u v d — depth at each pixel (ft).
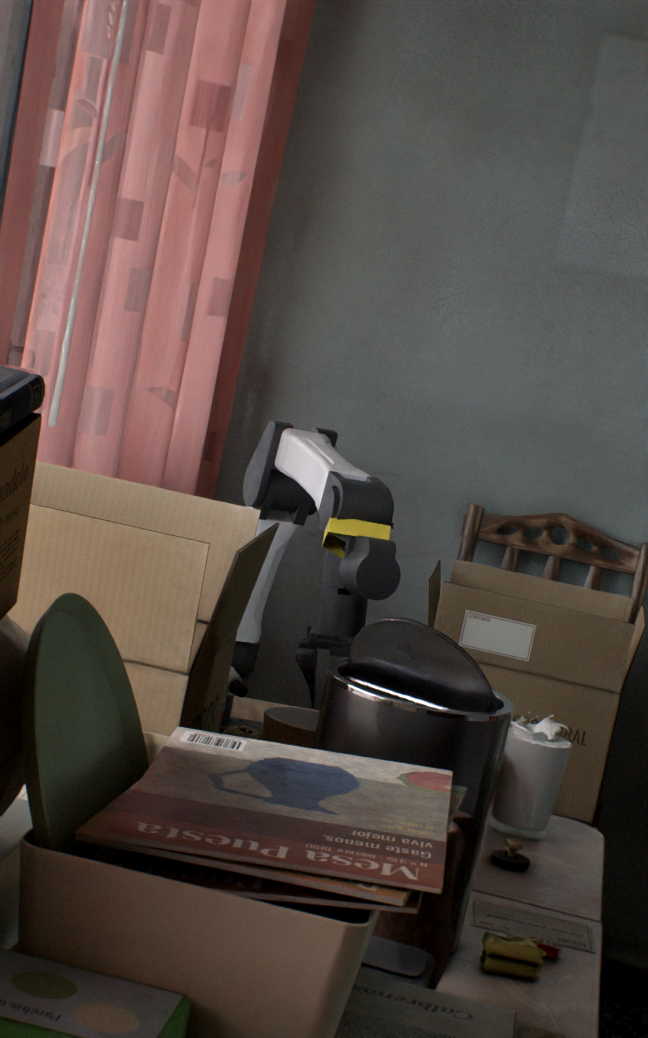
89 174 8.904
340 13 13.260
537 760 7.886
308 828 4.385
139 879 4.046
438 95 13.221
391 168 13.321
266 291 13.544
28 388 4.274
